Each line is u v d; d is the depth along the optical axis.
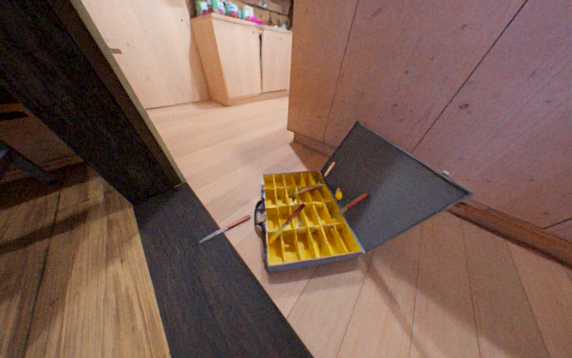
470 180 0.562
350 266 0.485
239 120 1.568
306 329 0.369
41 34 0.338
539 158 0.438
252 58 1.868
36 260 0.469
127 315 0.378
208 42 1.613
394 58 0.556
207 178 0.810
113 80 0.451
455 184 0.323
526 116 0.422
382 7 0.519
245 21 1.608
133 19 1.389
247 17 1.691
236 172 0.860
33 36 0.332
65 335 0.348
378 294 0.429
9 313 0.374
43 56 0.351
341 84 0.727
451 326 0.381
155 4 1.444
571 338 0.371
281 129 1.408
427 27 0.472
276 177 0.781
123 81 0.459
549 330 0.382
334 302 0.412
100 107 0.450
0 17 0.300
